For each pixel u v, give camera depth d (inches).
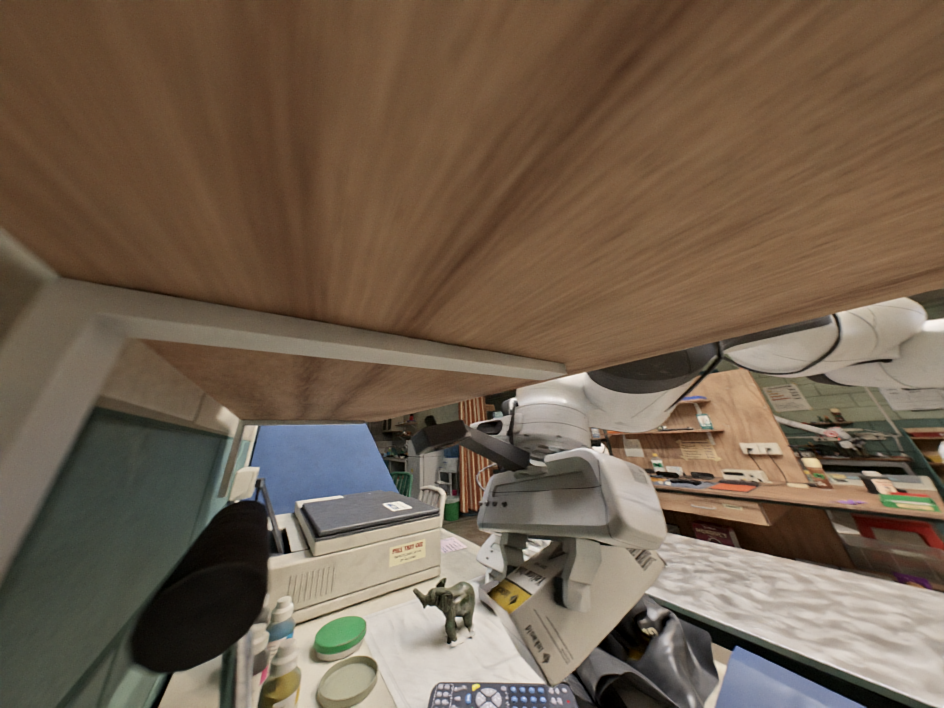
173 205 2.09
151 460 7.63
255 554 3.42
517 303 3.84
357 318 4.11
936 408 103.32
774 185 2.12
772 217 2.44
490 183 2.01
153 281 3.02
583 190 2.10
